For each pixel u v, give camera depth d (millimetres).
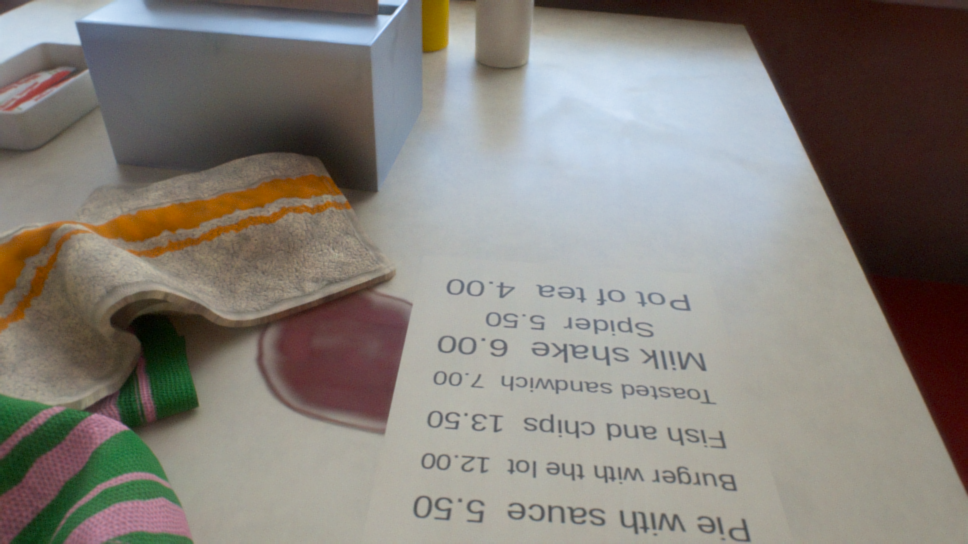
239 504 249
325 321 328
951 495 263
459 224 399
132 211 330
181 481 256
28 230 301
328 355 310
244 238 341
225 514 246
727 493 259
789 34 846
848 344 330
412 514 247
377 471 261
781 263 381
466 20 693
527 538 242
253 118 406
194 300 294
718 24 716
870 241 995
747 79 597
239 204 349
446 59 606
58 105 463
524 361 311
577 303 345
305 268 347
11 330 278
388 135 431
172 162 433
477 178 442
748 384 306
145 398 274
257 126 409
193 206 343
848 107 887
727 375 309
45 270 295
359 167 415
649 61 621
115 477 217
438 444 273
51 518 219
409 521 245
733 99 560
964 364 725
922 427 290
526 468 265
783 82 881
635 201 427
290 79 388
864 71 858
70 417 231
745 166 469
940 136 890
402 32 434
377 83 392
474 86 560
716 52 648
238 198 353
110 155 449
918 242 984
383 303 340
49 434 225
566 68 599
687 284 360
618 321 335
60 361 278
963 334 763
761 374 312
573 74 589
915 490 264
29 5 689
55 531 214
